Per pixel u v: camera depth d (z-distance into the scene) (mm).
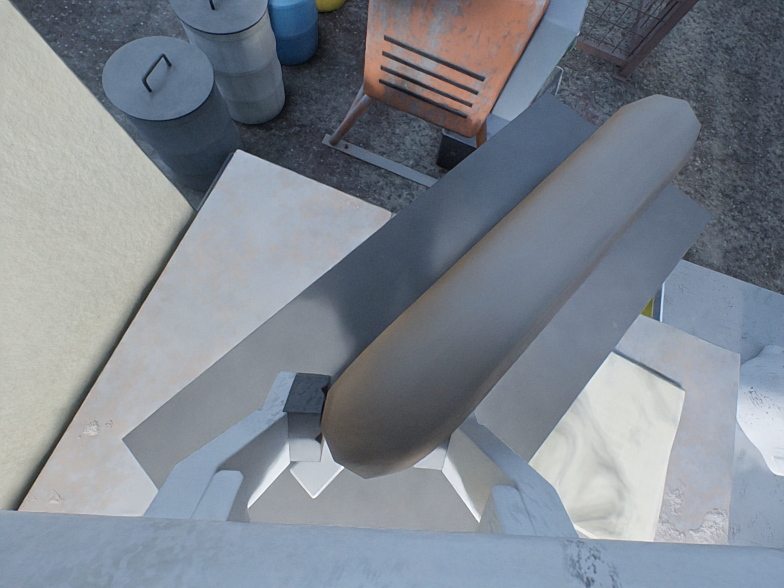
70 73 226
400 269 138
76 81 232
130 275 352
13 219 227
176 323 310
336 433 65
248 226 341
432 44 580
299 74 1412
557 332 134
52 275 269
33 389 293
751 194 1563
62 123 234
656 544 52
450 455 85
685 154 87
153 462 108
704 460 341
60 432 343
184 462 64
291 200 354
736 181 1571
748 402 465
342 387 67
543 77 583
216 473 63
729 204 1532
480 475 76
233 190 348
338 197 361
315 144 1340
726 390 363
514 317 64
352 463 66
